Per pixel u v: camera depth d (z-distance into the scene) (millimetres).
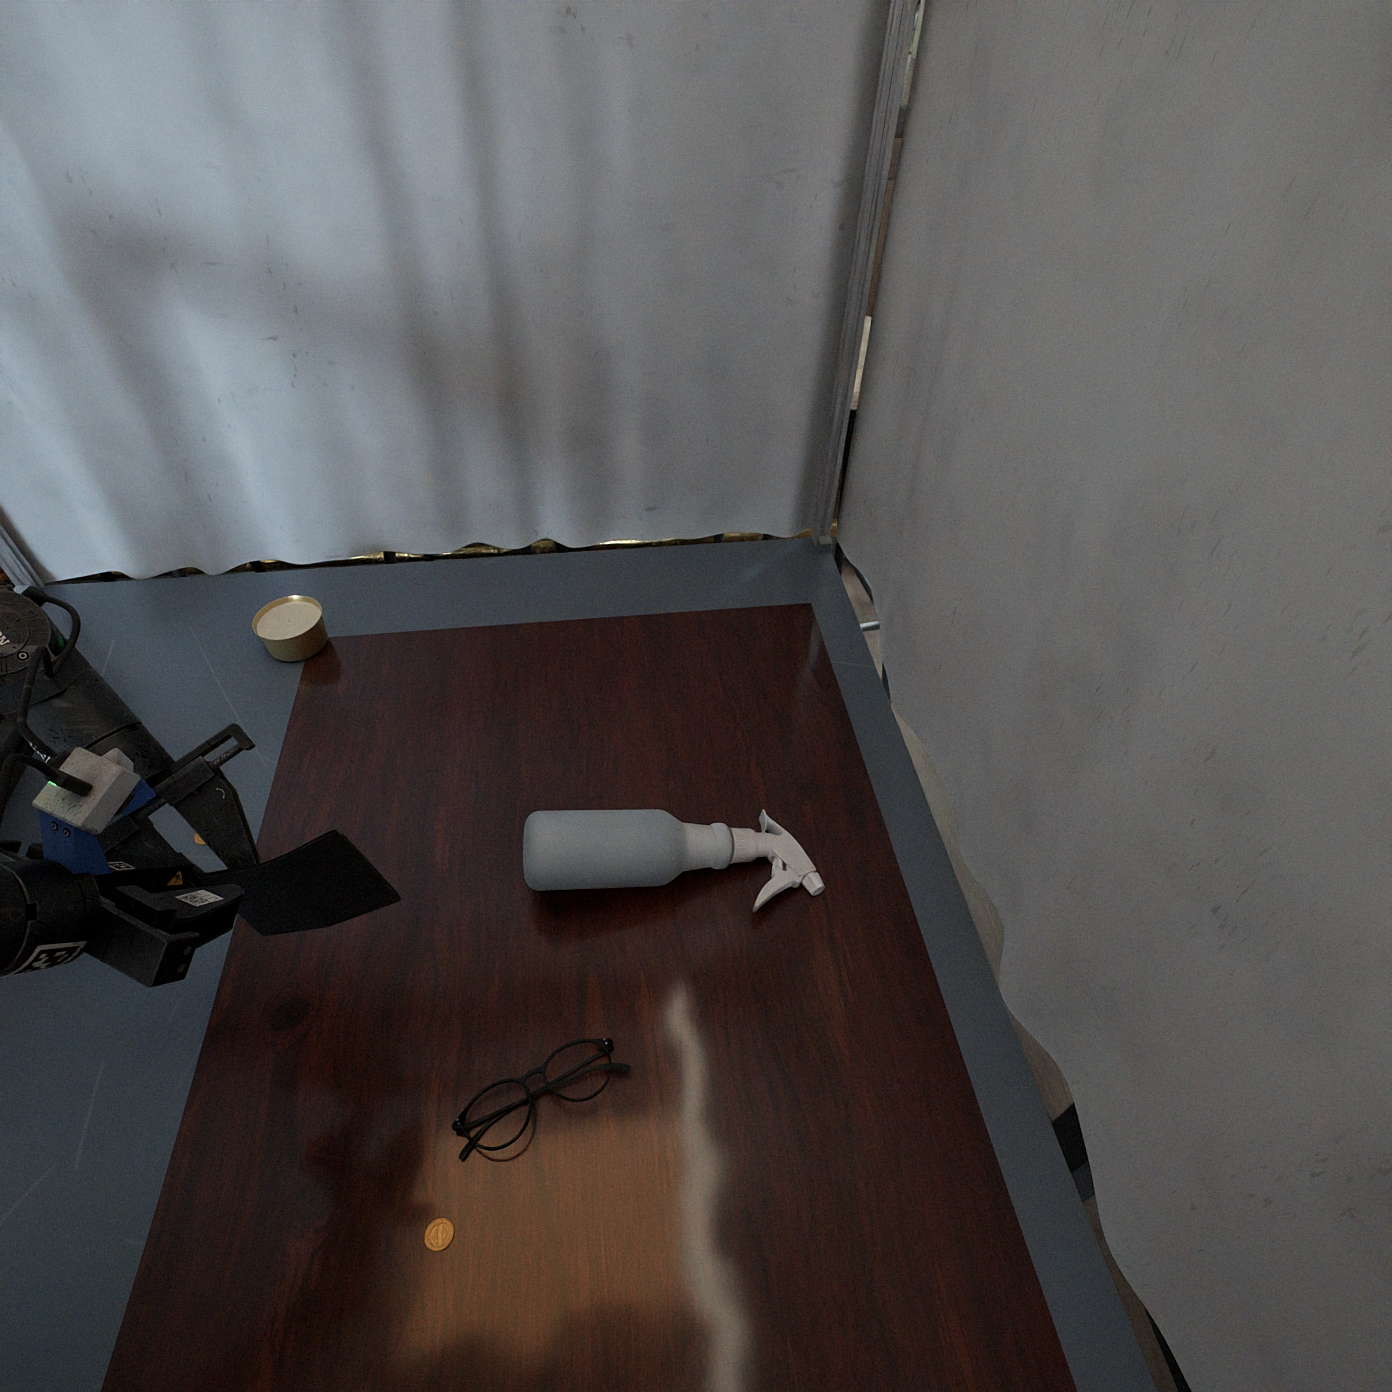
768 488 1158
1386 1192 395
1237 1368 517
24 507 1025
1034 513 676
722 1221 621
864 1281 598
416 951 760
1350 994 404
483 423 1036
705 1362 564
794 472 1129
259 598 1087
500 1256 602
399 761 909
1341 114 375
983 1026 728
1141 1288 591
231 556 1118
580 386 1010
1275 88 407
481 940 770
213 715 948
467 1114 667
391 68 780
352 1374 556
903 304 907
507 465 1077
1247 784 459
